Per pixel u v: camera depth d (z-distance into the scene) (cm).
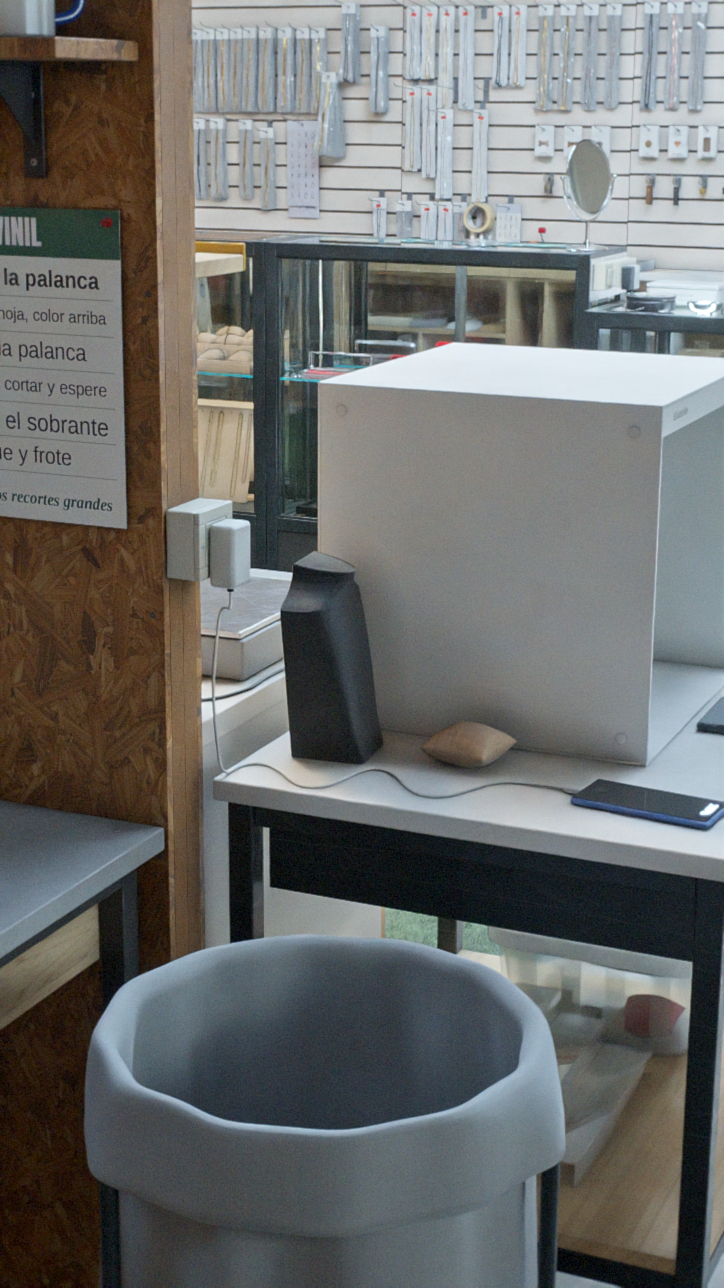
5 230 203.6
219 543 204.9
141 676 210.2
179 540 204.8
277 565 615.9
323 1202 156.1
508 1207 168.2
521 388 221.8
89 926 212.0
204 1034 190.6
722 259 675.2
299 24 716.8
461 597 225.0
